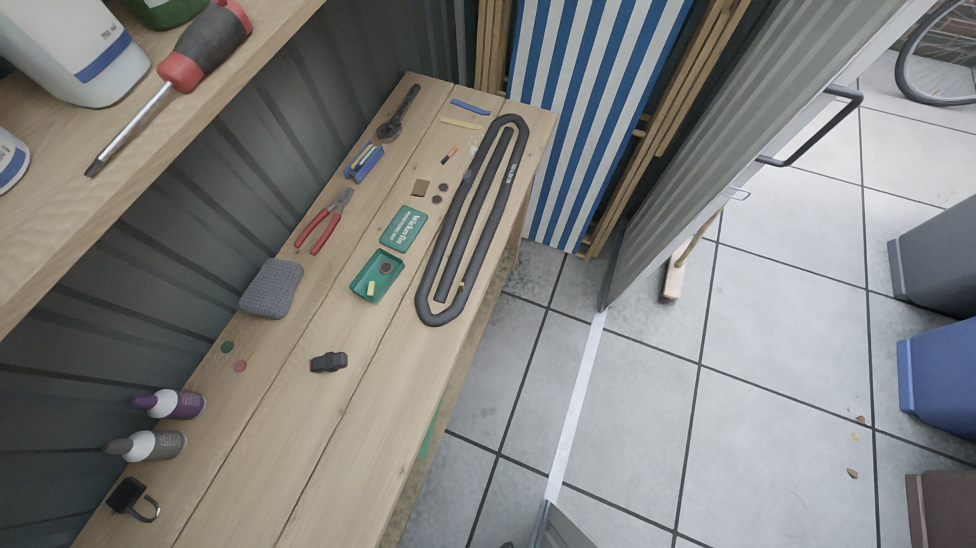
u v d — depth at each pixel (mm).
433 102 938
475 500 1303
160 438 557
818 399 1447
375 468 593
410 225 773
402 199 812
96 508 593
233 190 631
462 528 1269
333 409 630
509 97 1200
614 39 980
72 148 305
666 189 1255
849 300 1620
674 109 1048
